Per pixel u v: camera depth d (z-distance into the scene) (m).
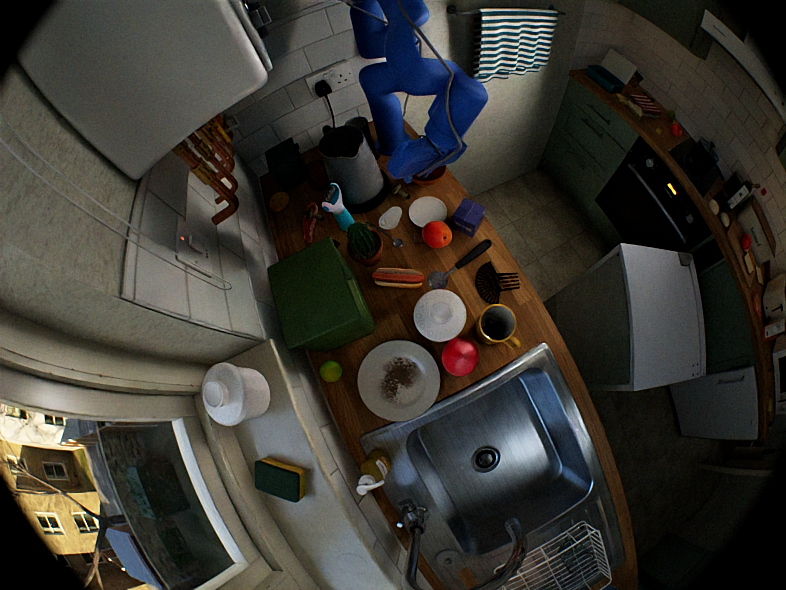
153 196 0.305
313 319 0.506
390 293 0.690
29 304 0.097
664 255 0.626
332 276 0.531
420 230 0.738
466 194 0.756
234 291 0.467
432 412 0.572
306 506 0.368
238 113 0.664
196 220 0.419
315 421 0.514
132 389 0.262
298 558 0.334
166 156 0.362
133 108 0.181
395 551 0.414
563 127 1.301
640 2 0.351
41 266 0.096
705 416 0.658
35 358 0.099
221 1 0.141
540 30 0.652
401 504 0.452
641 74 0.821
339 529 0.344
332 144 0.607
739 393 0.397
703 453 0.714
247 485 0.369
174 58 0.168
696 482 0.620
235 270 0.505
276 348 0.491
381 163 0.846
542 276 1.526
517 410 0.681
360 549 0.323
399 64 0.367
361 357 0.645
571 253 1.540
